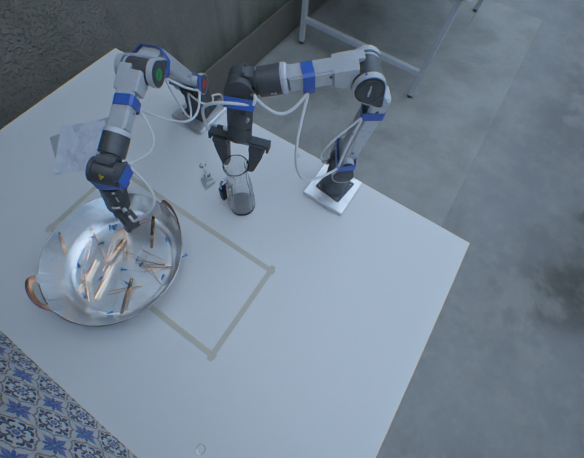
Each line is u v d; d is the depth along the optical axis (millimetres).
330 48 2569
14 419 517
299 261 874
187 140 1038
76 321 713
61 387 720
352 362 768
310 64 574
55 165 967
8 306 792
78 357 748
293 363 762
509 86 2463
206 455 677
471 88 2434
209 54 1963
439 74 2488
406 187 2014
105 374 735
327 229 919
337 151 834
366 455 688
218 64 2069
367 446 695
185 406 714
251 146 716
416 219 944
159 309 804
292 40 2594
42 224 891
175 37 1668
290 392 735
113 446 647
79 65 1320
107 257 846
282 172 997
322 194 947
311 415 717
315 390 739
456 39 2690
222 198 940
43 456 487
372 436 704
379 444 698
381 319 815
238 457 678
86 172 634
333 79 593
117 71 658
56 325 777
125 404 711
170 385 731
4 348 702
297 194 965
